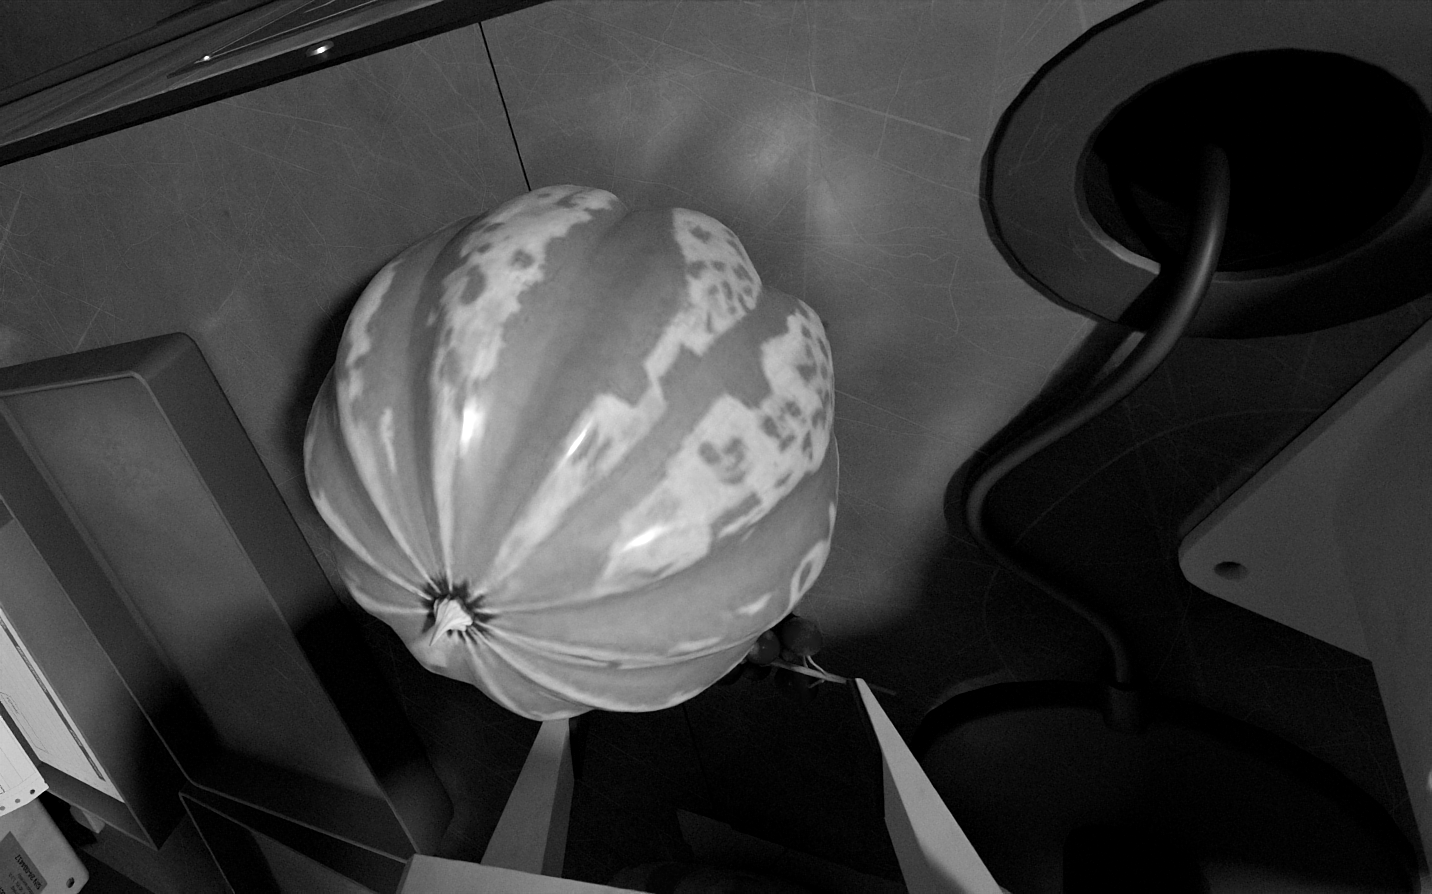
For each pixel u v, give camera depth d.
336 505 0.210
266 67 0.322
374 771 0.422
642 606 0.176
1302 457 0.181
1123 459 0.205
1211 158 0.181
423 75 0.257
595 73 0.228
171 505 0.463
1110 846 0.234
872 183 0.205
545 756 0.219
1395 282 0.162
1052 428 0.202
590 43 0.225
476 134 0.257
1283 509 0.187
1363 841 0.209
